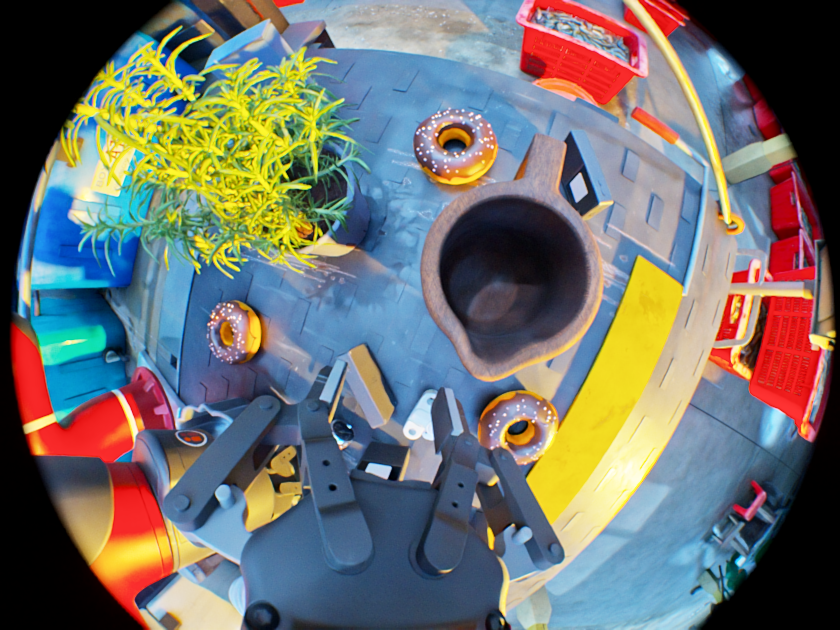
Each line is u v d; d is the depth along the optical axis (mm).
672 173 241
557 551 64
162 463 90
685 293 251
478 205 129
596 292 119
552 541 69
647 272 260
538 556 65
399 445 334
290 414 93
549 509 310
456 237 198
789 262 539
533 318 207
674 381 287
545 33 567
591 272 120
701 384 901
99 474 57
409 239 303
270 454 88
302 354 339
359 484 74
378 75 281
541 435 266
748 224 742
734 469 877
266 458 84
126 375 432
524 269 256
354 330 325
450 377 314
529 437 280
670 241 255
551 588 1139
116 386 402
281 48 155
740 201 736
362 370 275
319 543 52
